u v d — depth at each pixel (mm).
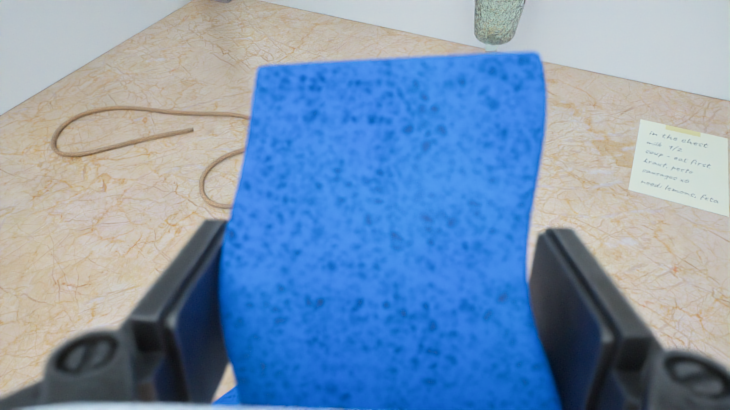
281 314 97
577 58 725
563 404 93
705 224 517
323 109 102
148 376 77
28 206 587
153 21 909
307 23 882
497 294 95
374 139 100
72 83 778
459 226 97
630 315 79
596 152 604
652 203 541
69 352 76
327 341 96
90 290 497
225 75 772
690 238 505
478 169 98
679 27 631
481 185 98
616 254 496
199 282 91
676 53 654
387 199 99
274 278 98
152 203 580
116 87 763
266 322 98
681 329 436
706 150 596
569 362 91
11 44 706
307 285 98
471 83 100
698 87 670
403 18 825
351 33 847
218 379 103
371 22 863
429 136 100
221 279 99
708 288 464
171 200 582
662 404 65
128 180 611
